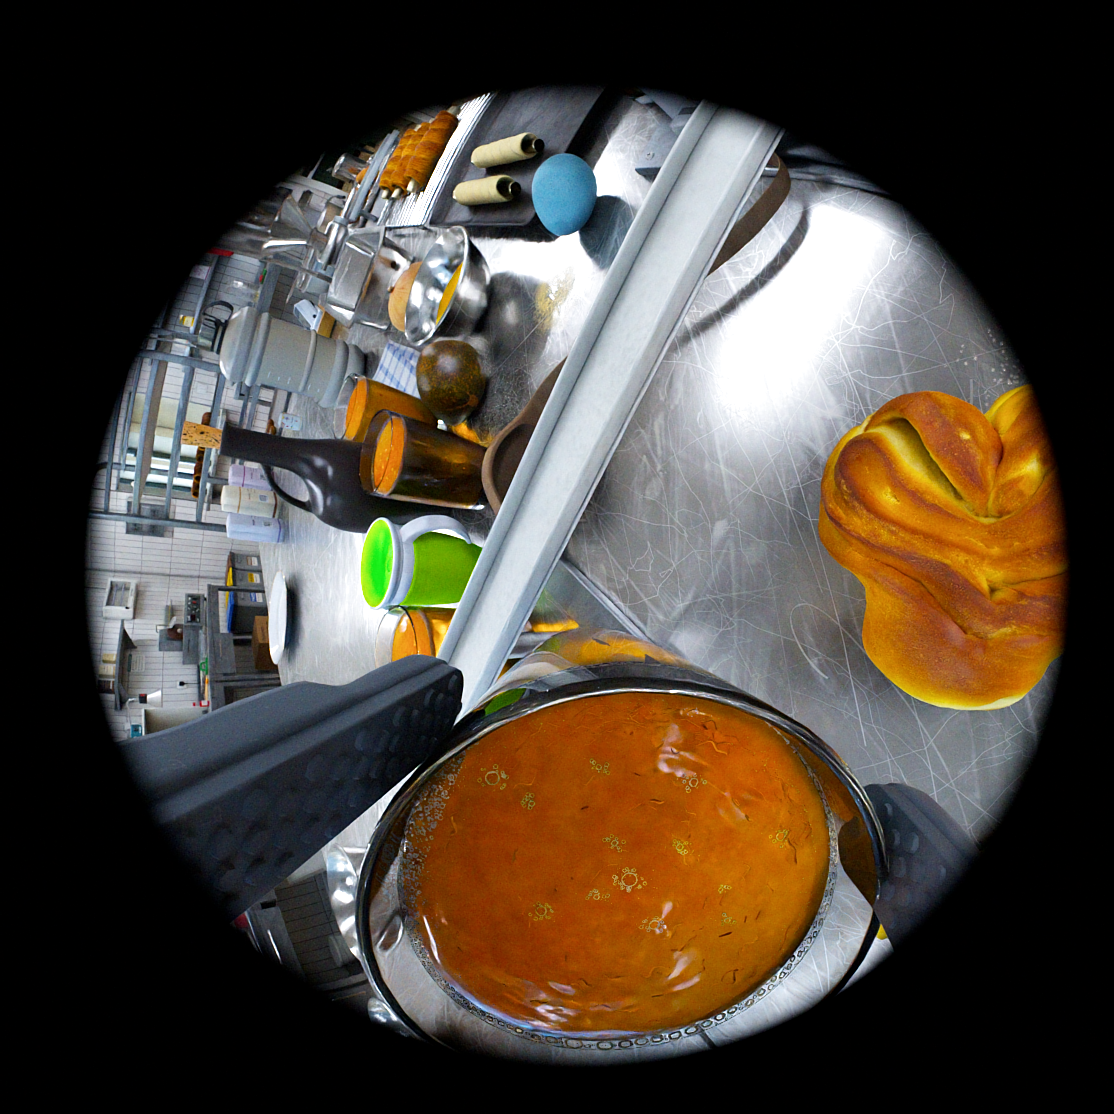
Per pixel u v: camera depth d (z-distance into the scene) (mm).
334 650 766
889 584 164
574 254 376
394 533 350
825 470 198
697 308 282
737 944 66
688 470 280
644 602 297
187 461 6714
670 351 296
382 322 689
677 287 139
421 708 67
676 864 66
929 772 176
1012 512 131
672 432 291
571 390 184
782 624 232
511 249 453
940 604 150
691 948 66
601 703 66
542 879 65
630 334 163
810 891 66
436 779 66
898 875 51
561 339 379
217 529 1496
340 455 393
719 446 265
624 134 341
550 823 65
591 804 66
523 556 200
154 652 3335
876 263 202
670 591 283
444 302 507
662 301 153
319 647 839
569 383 181
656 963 65
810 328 228
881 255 199
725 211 130
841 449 192
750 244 255
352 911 557
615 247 340
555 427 190
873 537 169
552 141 413
